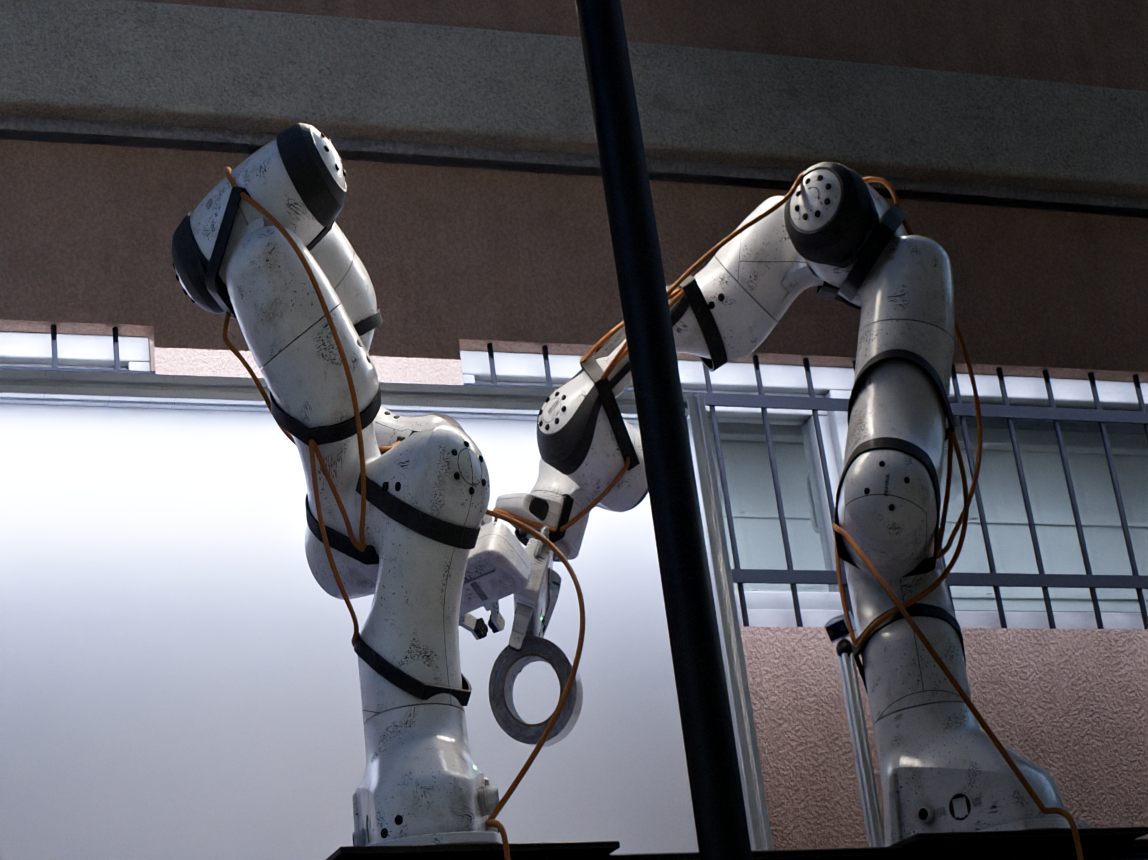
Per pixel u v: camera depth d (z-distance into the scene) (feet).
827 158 12.095
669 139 11.887
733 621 10.499
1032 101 12.597
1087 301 12.332
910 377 6.436
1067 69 12.980
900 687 6.202
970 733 6.056
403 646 5.847
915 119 12.338
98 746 9.733
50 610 9.926
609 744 10.260
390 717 5.809
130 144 11.320
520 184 11.756
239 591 10.155
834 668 11.056
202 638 10.029
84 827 9.582
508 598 10.435
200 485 10.317
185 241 6.405
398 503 5.882
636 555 10.671
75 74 11.215
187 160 11.358
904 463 6.168
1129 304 12.396
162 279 11.060
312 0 11.918
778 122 12.103
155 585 10.079
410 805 5.451
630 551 10.672
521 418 10.796
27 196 11.074
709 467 10.797
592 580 10.568
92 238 11.063
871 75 12.388
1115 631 11.522
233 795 9.779
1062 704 11.276
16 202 11.047
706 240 11.888
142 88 11.270
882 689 6.267
